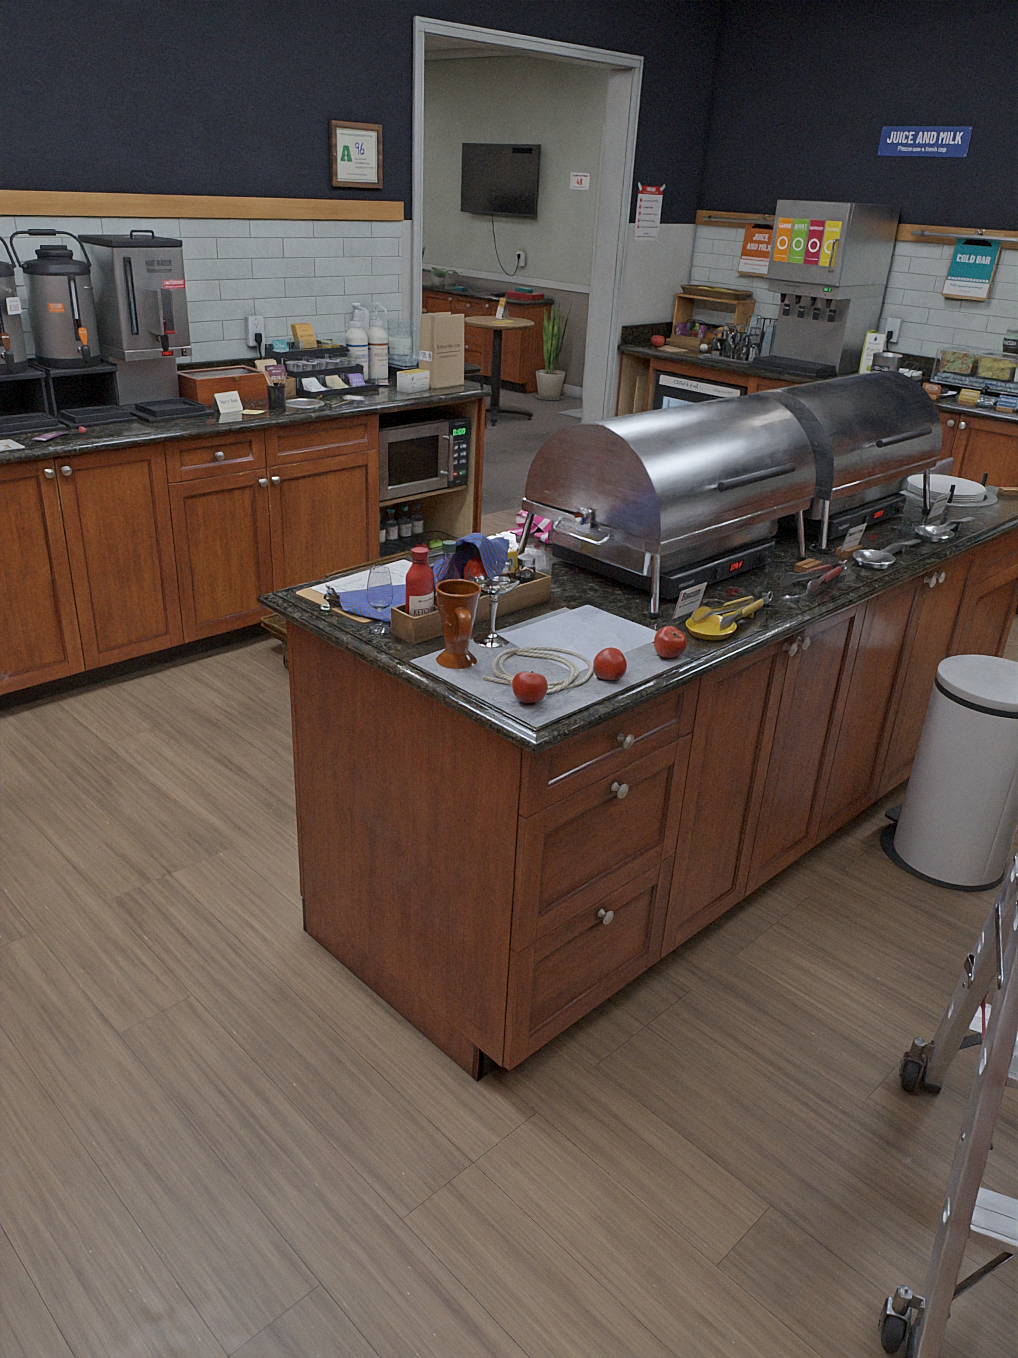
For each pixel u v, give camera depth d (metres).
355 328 4.412
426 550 1.974
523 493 6.300
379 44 4.244
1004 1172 2.043
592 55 5.038
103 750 3.336
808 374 5.154
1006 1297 1.810
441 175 9.614
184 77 3.751
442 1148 2.032
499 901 1.938
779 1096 2.188
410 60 4.369
